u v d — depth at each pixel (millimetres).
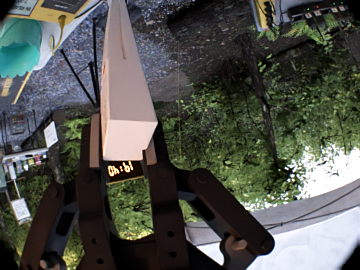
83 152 96
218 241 1222
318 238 846
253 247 73
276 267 864
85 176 82
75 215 89
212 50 3008
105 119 85
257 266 952
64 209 79
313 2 658
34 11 284
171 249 66
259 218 1163
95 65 1439
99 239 63
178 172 98
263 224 1150
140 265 64
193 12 1574
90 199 77
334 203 901
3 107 1847
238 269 72
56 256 63
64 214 86
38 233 60
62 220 83
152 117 86
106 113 83
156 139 108
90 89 2933
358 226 665
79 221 66
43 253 55
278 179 2688
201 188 89
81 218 68
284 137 3852
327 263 639
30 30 344
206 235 1345
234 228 78
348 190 847
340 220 829
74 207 83
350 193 771
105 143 86
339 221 829
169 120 7439
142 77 105
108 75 95
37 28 384
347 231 711
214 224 93
